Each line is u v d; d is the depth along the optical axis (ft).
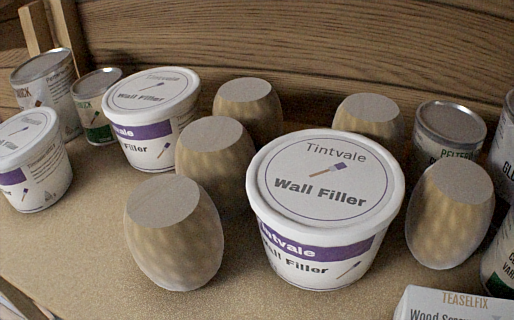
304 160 0.902
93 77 1.503
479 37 1.139
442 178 0.824
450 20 1.150
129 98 1.245
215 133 1.038
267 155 0.929
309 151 0.929
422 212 0.838
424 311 0.685
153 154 1.270
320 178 0.847
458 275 0.886
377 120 1.039
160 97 1.225
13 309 3.215
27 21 1.522
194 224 0.802
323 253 0.764
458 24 1.146
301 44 1.445
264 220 0.780
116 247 1.066
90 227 1.136
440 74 1.302
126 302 0.907
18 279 0.951
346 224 0.731
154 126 1.190
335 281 0.860
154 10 1.553
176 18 1.548
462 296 0.695
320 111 1.617
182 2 1.486
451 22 1.153
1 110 2.594
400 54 1.319
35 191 1.141
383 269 0.943
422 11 1.175
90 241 1.087
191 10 1.500
